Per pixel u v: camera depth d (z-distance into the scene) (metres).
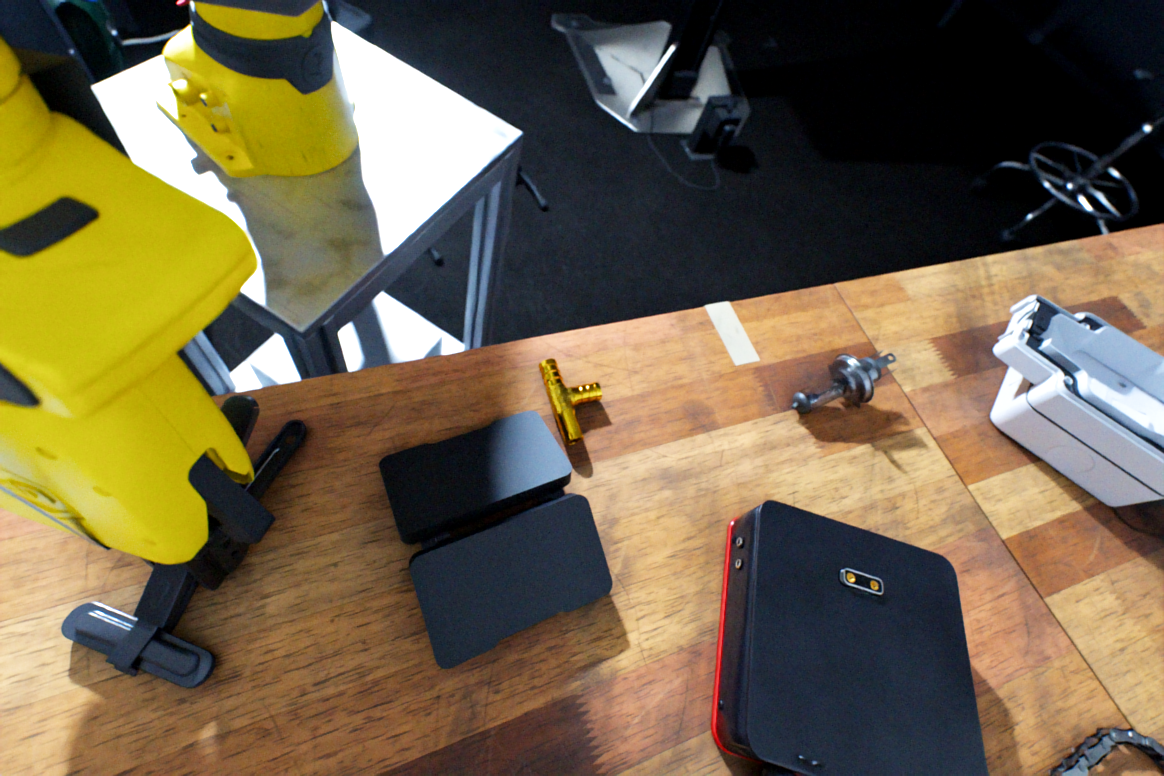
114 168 0.150
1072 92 2.720
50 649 0.280
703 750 0.311
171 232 0.144
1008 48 2.839
